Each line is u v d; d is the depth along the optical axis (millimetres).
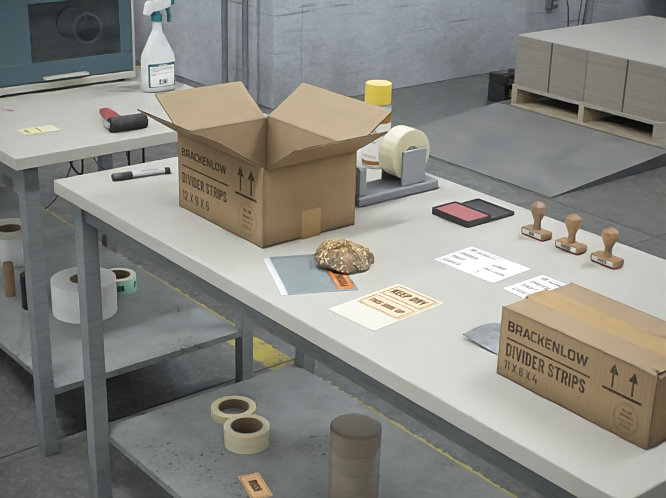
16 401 3369
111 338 3327
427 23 7185
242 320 3388
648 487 1477
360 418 2547
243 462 2723
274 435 2843
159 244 2260
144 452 2753
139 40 7656
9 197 4461
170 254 2233
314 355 1985
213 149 2286
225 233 2299
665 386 1534
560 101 6680
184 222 2352
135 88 3419
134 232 2332
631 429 1572
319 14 6617
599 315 1693
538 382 1693
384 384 1782
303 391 3059
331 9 6662
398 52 7103
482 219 2383
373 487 2531
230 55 6844
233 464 2714
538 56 6334
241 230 2268
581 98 6162
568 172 5540
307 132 2417
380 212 2442
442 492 2627
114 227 2399
